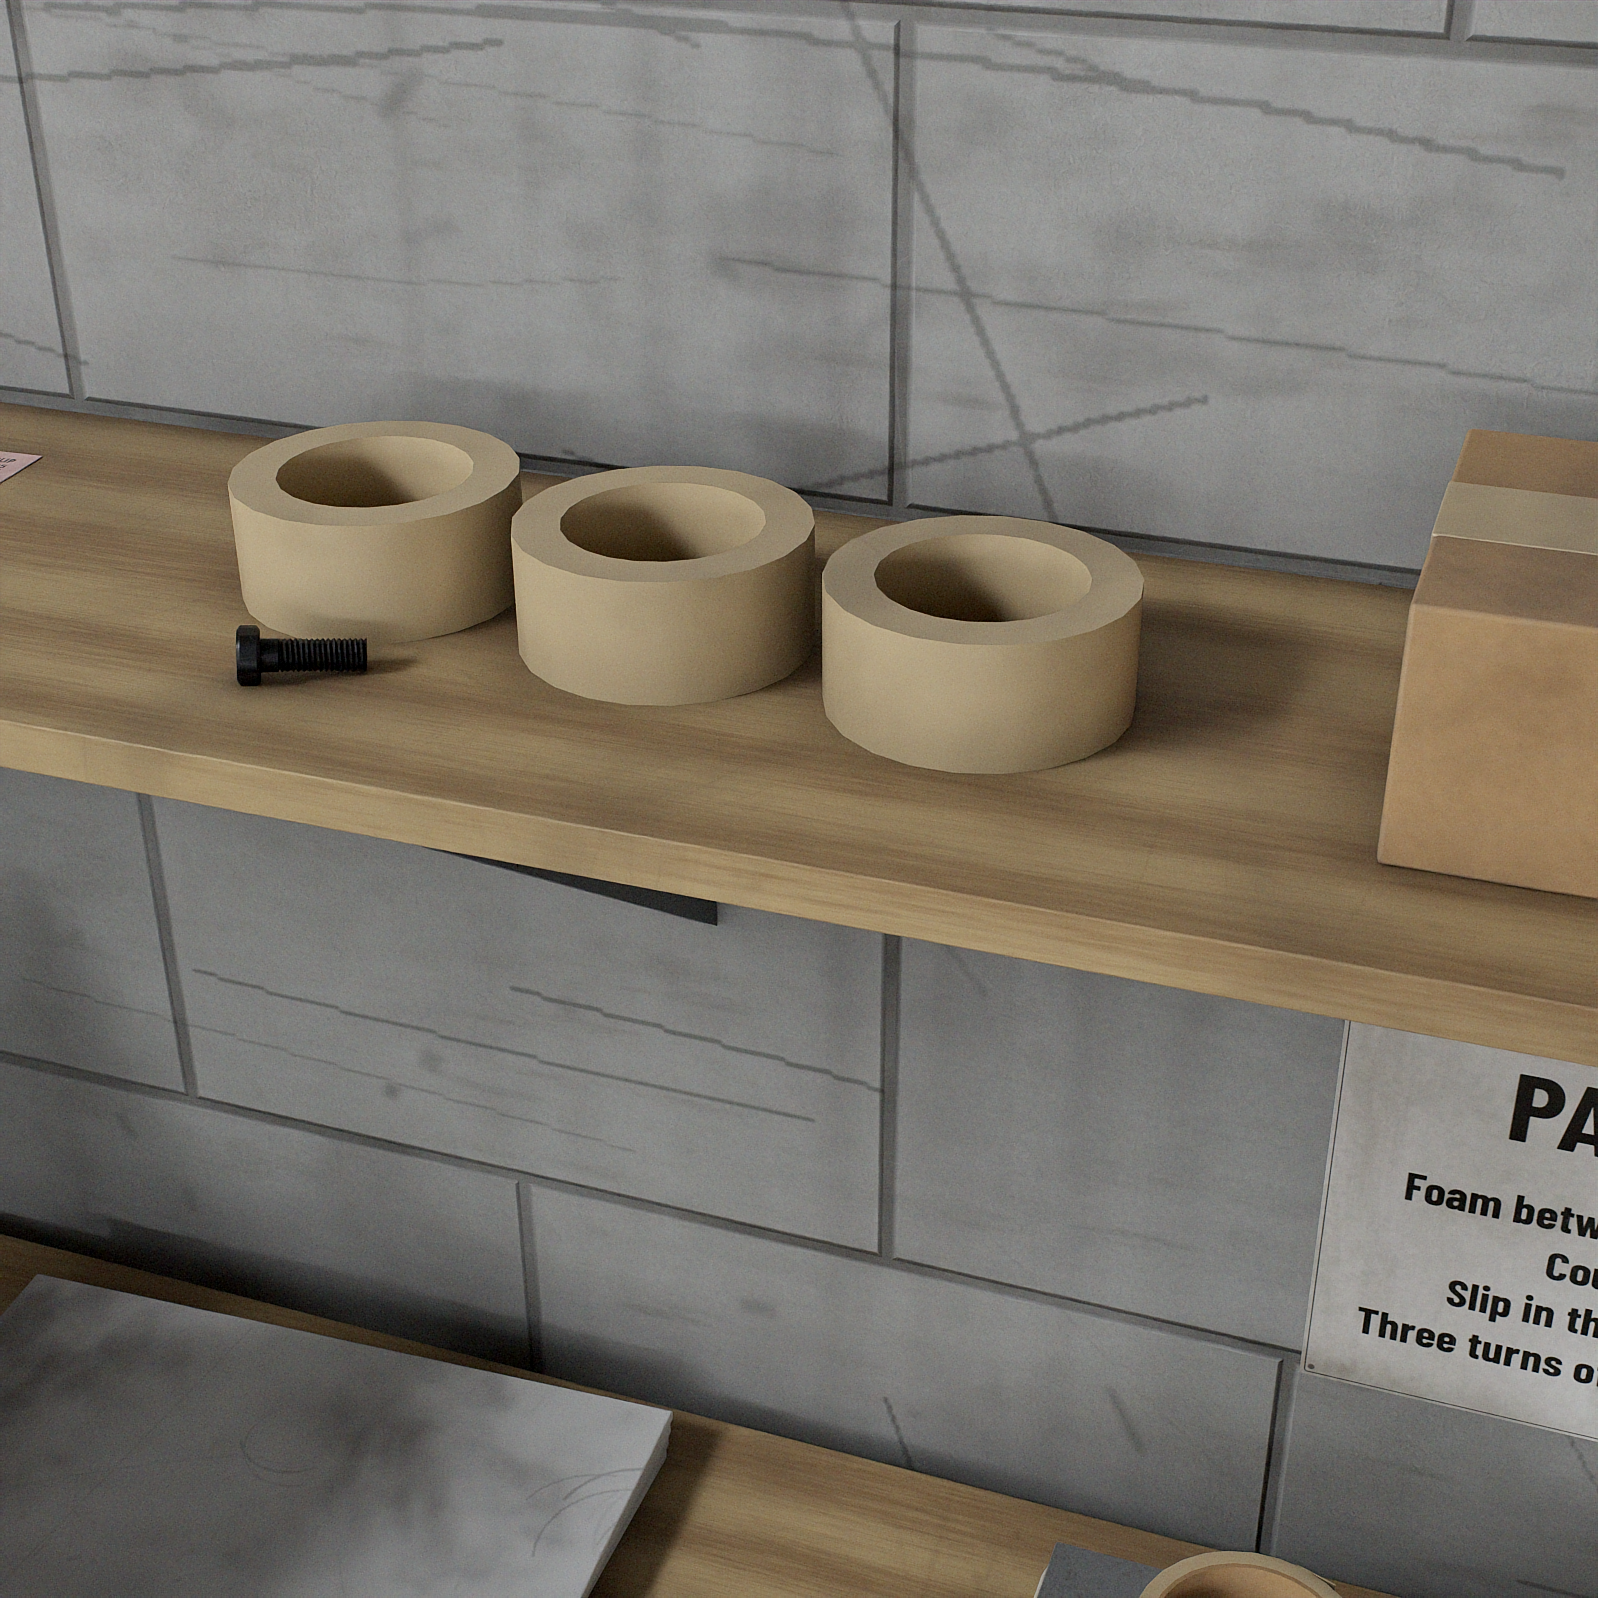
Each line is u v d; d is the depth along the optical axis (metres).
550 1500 1.171
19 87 1.040
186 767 0.812
